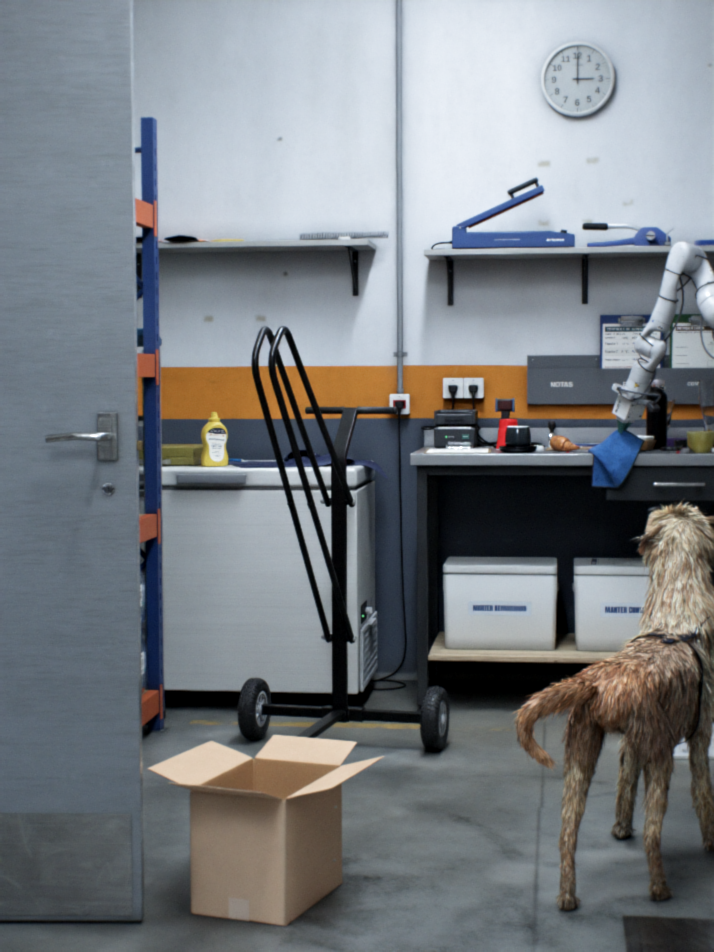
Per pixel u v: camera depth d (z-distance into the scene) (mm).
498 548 6146
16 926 3451
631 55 5979
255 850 3459
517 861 3897
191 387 6254
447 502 6159
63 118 3361
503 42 6032
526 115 6038
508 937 3369
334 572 4874
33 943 3347
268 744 3856
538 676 6156
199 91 6182
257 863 3459
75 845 3450
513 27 6025
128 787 3442
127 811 3445
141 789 3457
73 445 3401
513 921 3468
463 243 5863
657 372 6009
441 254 5848
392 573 6201
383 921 3472
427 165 6093
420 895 3645
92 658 3427
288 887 3452
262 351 6212
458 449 5775
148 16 6189
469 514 6152
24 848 3453
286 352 6201
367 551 5871
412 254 6120
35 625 3425
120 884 3453
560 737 5235
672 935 3359
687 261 5241
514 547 6138
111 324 3385
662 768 3593
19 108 3362
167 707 5743
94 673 3429
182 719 5540
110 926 3449
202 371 6245
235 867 3479
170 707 5743
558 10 6001
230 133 6177
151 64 6199
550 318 6071
